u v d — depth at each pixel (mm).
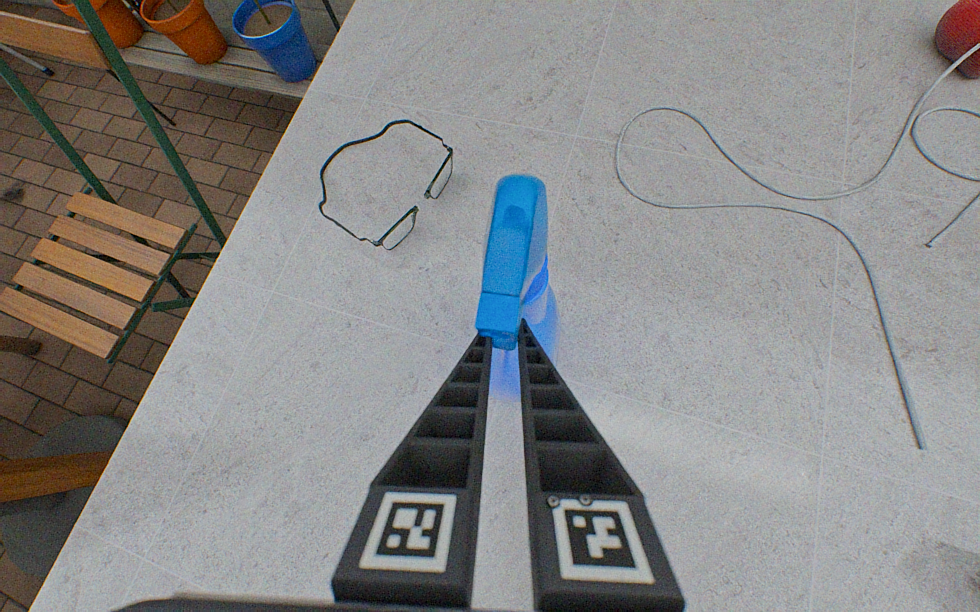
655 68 447
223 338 405
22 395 1241
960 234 353
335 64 506
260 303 413
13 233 1450
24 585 1063
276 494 352
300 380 382
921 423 312
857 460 309
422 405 361
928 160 377
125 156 1504
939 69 405
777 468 314
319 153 465
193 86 1582
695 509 312
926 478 301
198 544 347
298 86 1061
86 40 544
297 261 423
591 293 375
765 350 342
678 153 410
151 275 1326
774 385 333
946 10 426
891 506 298
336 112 481
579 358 358
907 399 316
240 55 1124
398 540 76
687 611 293
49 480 579
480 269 396
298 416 372
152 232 787
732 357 343
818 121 403
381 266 410
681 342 352
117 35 1152
